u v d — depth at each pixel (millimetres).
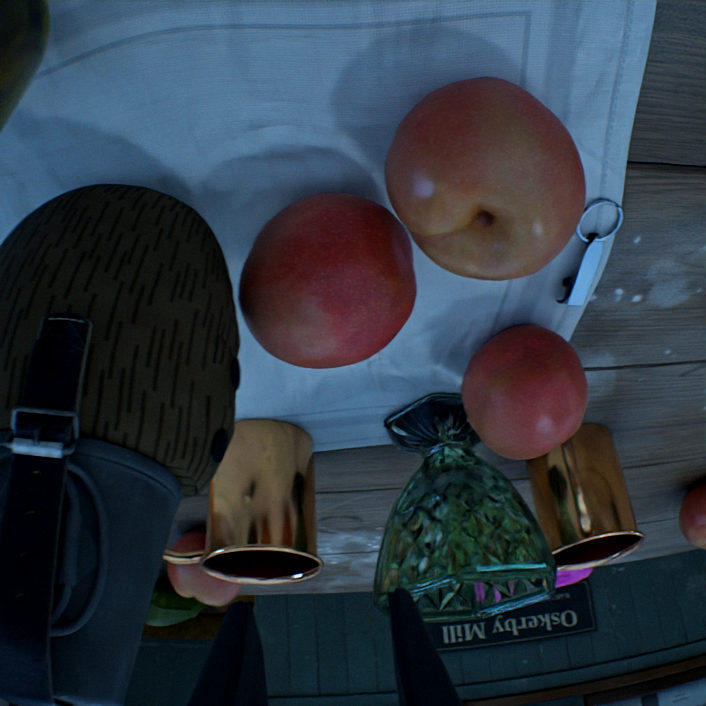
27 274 209
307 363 275
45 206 247
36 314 199
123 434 193
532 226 217
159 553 194
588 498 457
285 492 426
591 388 455
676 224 324
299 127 268
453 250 235
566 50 240
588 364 429
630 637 1936
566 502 464
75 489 176
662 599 2015
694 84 252
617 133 274
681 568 2085
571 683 1838
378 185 296
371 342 266
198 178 285
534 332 356
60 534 168
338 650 1944
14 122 249
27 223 237
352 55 241
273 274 255
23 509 163
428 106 225
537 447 347
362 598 2059
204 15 222
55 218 234
